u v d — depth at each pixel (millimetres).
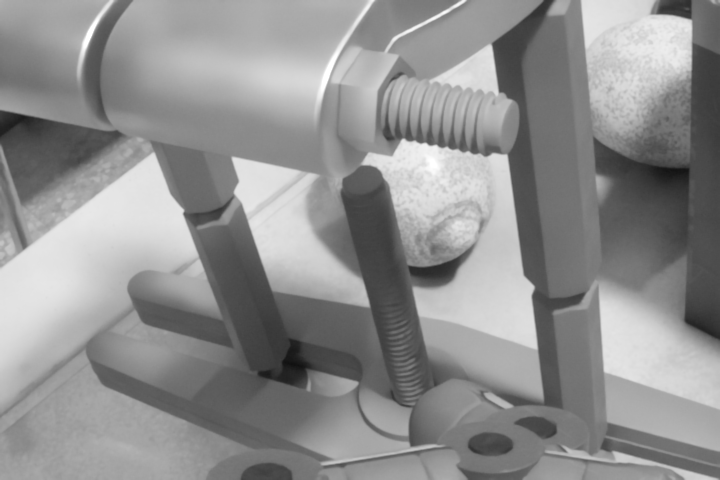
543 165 349
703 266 586
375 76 256
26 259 707
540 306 399
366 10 261
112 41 271
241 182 719
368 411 474
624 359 615
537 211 362
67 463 626
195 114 265
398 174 618
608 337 624
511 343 487
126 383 515
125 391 521
